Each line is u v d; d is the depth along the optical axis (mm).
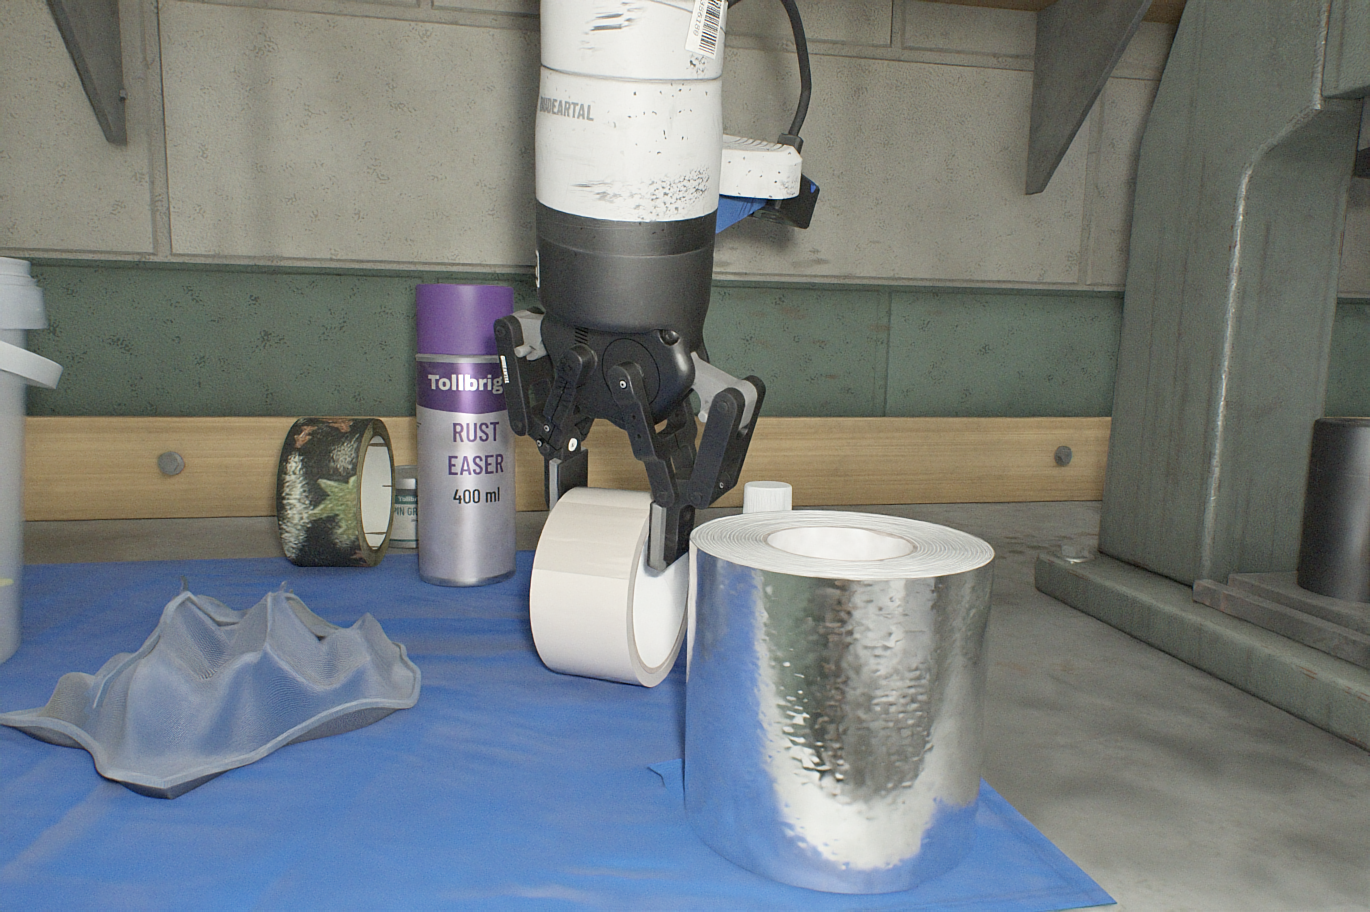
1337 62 450
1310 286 523
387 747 379
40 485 789
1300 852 319
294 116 810
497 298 598
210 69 793
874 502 941
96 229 791
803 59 446
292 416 833
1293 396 530
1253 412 527
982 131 935
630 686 448
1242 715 433
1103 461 986
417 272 849
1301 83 469
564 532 424
